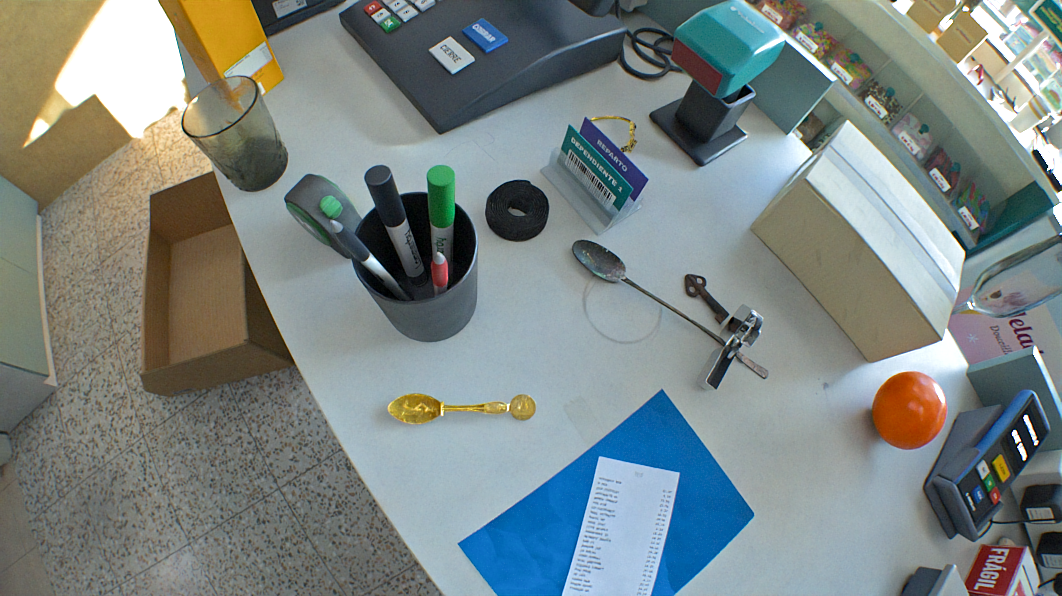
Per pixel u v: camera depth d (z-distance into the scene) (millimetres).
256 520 1020
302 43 469
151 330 1096
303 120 418
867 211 300
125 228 1330
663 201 402
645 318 356
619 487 303
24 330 962
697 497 302
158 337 1126
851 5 1026
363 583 986
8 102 899
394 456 304
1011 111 674
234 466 1070
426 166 400
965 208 881
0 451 894
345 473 1097
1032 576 193
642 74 463
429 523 288
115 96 1281
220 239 1328
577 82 458
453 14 427
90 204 1366
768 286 376
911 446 273
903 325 292
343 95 433
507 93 409
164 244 1264
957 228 924
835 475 310
